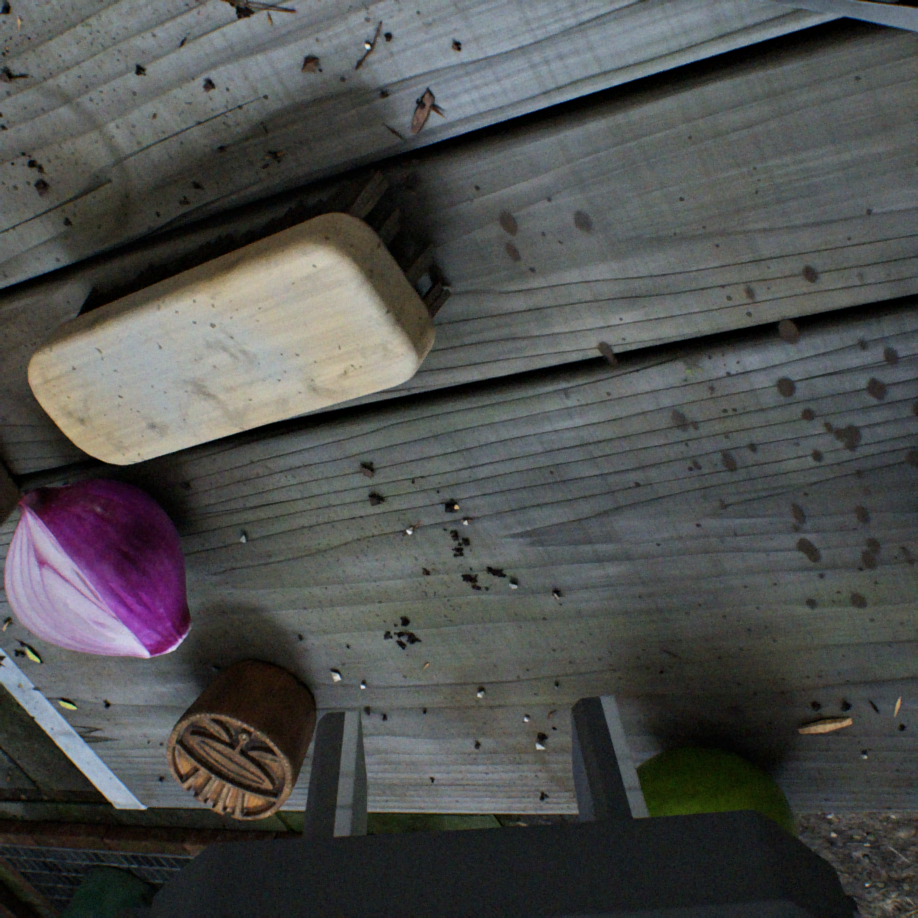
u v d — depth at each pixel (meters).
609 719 0.274
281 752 0.567
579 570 0.480
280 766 0.582
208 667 0.613
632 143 0.360
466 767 0.591
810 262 0.365
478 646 0.530
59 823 2.789
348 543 0.516
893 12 0.306
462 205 0.394
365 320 0.376
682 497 0.439
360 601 0.538
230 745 0.581
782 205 0.356
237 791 0.612
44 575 0.520
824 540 0.429
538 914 0.202
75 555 0.491
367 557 0.518
